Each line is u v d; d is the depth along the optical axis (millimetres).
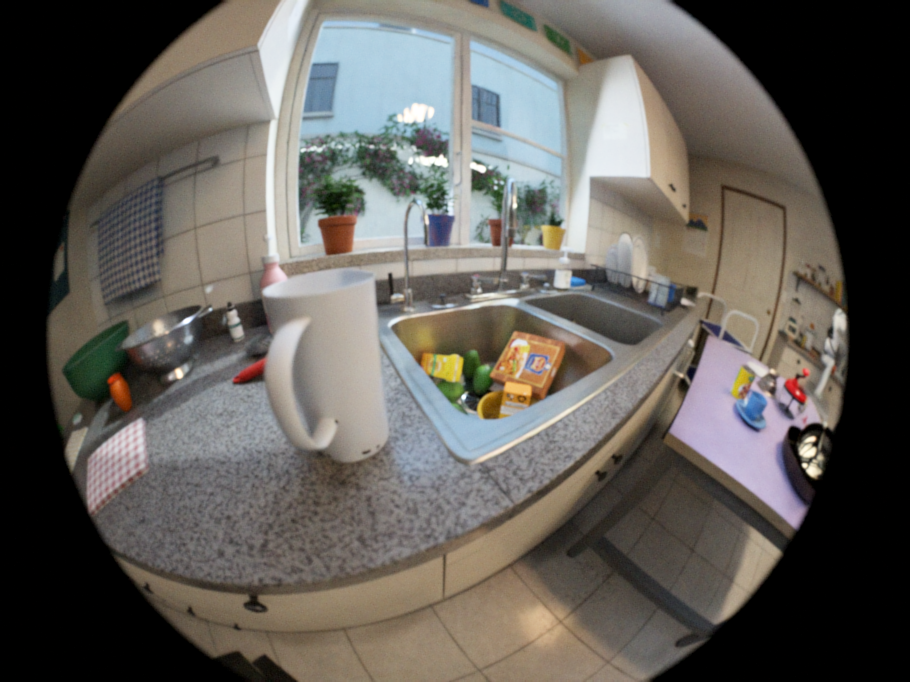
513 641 341
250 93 197
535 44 487
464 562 282
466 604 516
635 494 437
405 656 288
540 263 927
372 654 274
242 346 414
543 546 724
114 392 120
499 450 224
